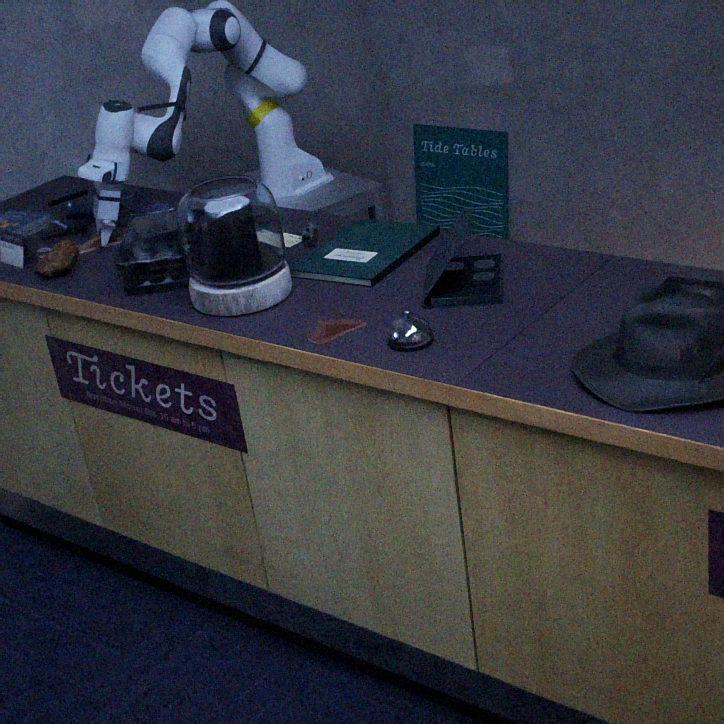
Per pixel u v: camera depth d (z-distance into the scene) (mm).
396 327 2316
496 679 2518
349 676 2878
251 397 2599
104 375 2890
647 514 2091
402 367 2258
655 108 4088
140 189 3395
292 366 2407
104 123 2899
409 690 2804
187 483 2885
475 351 2278
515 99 4398
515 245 2704
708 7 3832
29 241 3129
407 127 4745
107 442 3016
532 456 2191
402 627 2634
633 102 4127
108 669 3010
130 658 3036
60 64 3556
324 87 4501
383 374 2263
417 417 2324
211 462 2790
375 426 2405
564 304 2408
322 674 2896
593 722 2399
